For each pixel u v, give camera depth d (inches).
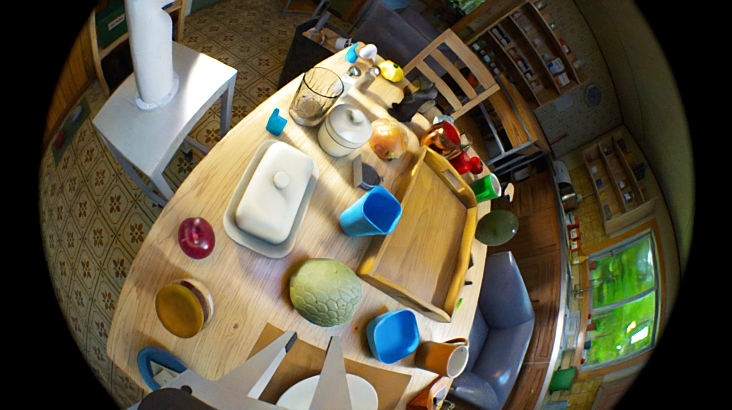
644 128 23.57
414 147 23.26
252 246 11.16
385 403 11.50
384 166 19.77
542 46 52.58
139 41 4.80
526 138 40.96
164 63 8.48
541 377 25.08
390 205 14.25
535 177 71.82
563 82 52.70
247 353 8.87
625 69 21.14
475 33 61.92
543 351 30.87
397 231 17.69
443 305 17.86
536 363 29.81
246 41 48.96
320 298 9.62
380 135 18.43
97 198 16.48
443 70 50.90
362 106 20.94
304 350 10.82
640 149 32.12
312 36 37.14
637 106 23.77
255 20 53.30
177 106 11.99
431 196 21.56
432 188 22.08
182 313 5.54
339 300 9.74
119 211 20.55
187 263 8.92
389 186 19.30
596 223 49.94
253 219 10.17
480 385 20.68
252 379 3.32
